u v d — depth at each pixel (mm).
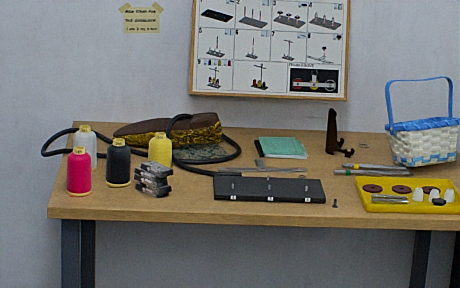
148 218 2615
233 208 2660
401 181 2885
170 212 2615
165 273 3377
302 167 2966
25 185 3247
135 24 3133
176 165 2909
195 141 3001
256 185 2768
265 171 2909
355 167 2978
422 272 3377
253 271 3403
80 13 3109
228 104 3233
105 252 3336
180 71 3189
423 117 3304
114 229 3317
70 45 3134
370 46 3222
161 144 2777
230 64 3113
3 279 3331
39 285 3349
